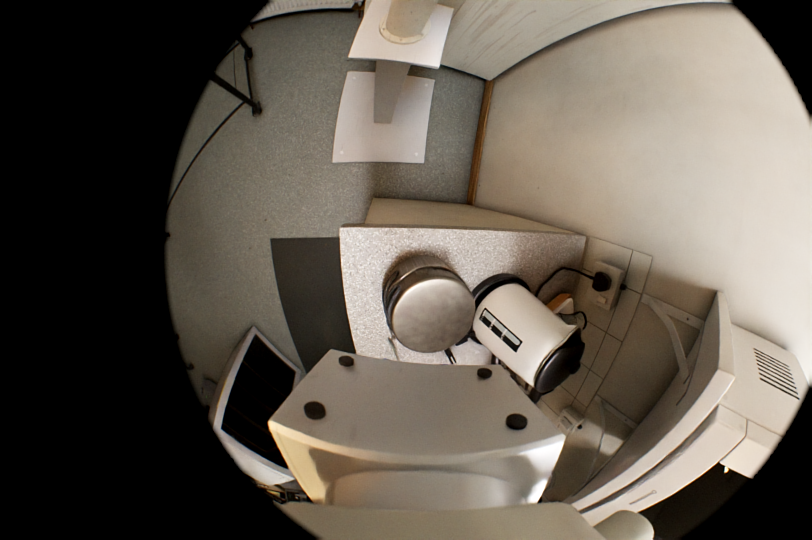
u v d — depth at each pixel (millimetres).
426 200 1191
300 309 876
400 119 948
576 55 568
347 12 467
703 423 97
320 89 632
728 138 241
